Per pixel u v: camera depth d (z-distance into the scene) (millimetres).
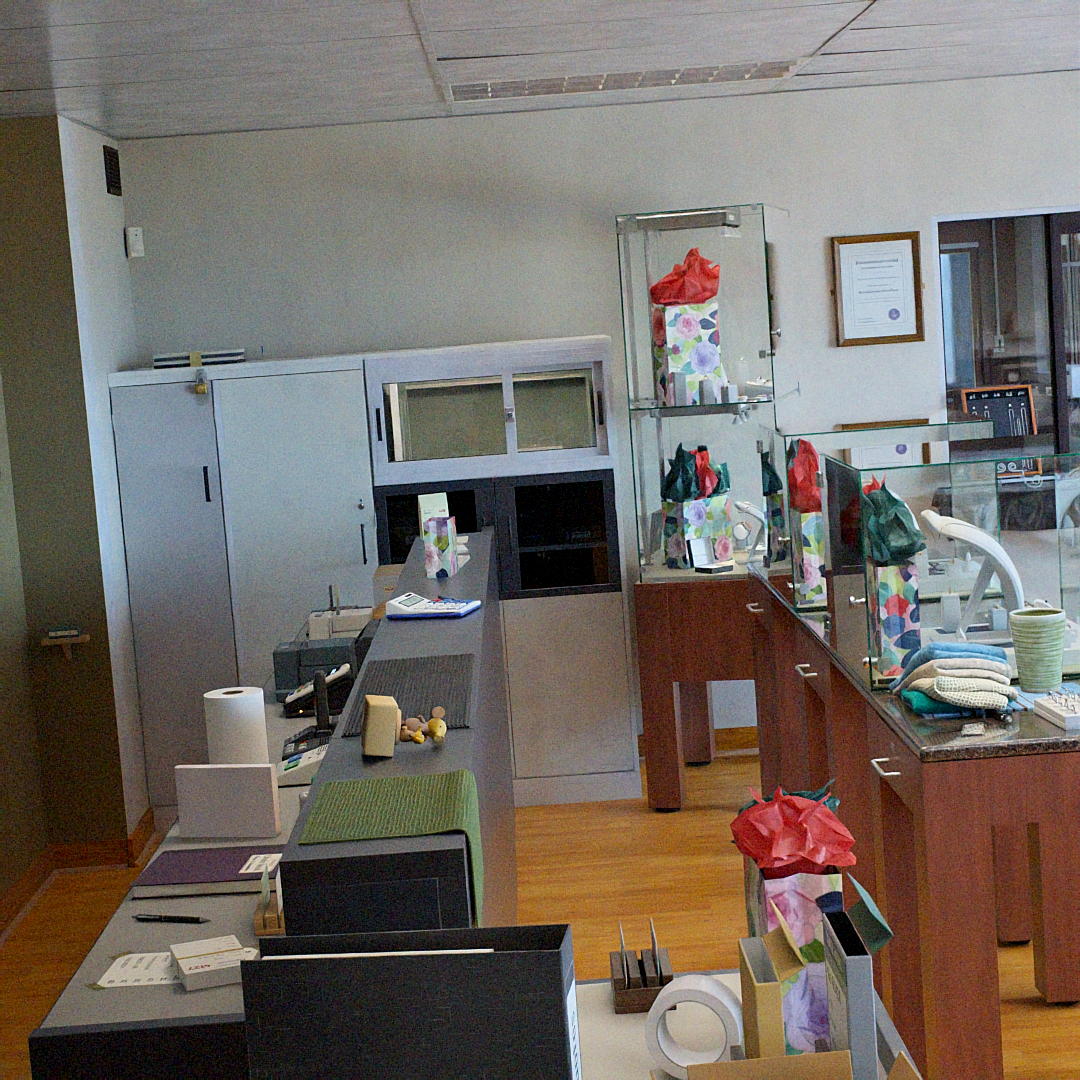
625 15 5407
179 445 7313
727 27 5795
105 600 6939
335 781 3141
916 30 6202
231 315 7884
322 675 4436
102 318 7274
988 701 4026
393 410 7603
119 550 7269
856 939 2074
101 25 4925
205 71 5930
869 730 4404
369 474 7333
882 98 7825
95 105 6589
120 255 7700
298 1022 1832
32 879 6703
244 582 7370
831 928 2092
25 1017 5543
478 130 7819
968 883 3846
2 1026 5484
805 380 7940
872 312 7906
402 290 7882
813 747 5447
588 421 7913
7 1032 5434
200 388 7258
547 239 7867
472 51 5943
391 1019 1821
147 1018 2804
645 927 5930
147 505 7335
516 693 7428
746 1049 2140
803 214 7870
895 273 7890
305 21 5095
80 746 6986
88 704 6970
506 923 4726
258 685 7412
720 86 7424
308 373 7292
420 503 6453
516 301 7892
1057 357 7947
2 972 5957
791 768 6089
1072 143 7853
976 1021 3876
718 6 5365
